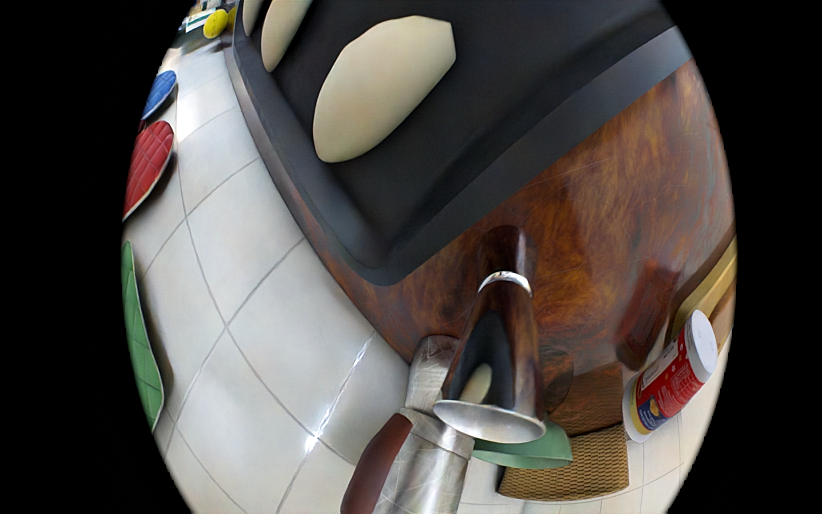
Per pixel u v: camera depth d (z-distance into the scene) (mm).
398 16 54
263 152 164
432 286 146
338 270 205
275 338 143
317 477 111
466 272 124
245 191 148
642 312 65
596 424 163
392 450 73
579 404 150
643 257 54
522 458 214
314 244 204
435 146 88
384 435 80
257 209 160
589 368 115
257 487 52
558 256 88
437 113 78
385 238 131
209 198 99
